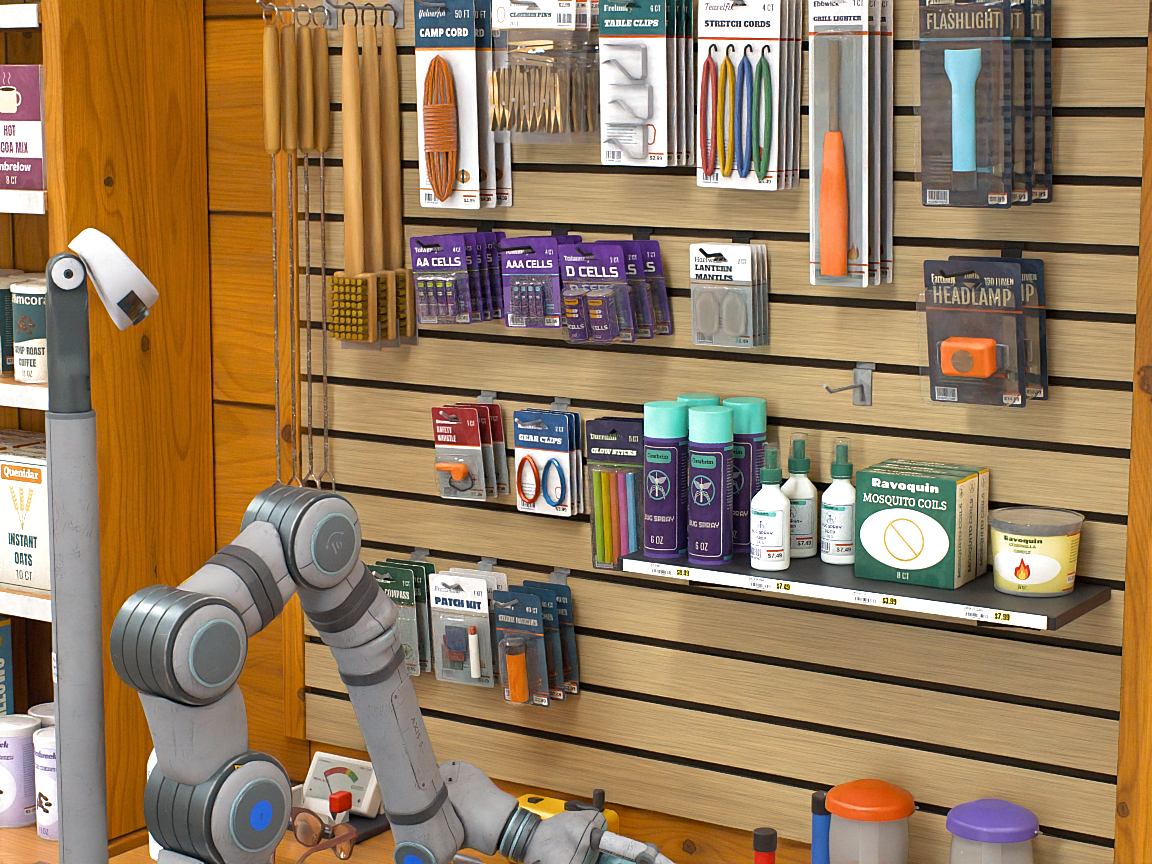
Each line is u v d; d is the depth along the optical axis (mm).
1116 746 2572
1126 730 2557
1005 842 2510
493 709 3065
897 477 2551
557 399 2949
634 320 2771
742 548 2733
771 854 2601
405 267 3054
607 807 3005
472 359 3010
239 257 3244
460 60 2854
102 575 3139
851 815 2591
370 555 3151
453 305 2875
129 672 2197
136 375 3161
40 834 3221
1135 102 2467
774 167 2654
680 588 2889
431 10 2866
